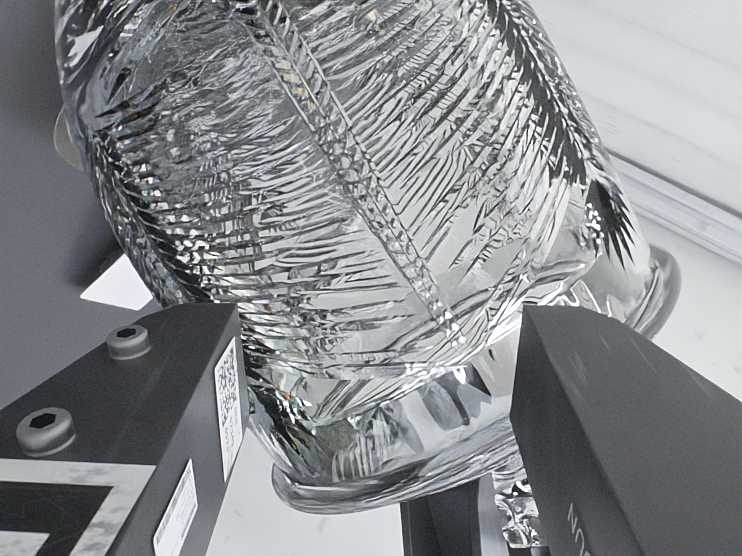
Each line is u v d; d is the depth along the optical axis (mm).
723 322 775
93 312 511
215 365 91
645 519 60
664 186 773
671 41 563
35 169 386
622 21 581
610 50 620
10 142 361
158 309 593
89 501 62
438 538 192
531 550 210
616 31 598
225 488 97
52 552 56
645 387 82
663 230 816
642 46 594
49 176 398
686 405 78
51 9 339
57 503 62
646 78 633
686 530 59
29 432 68
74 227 441
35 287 440
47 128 378
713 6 490
